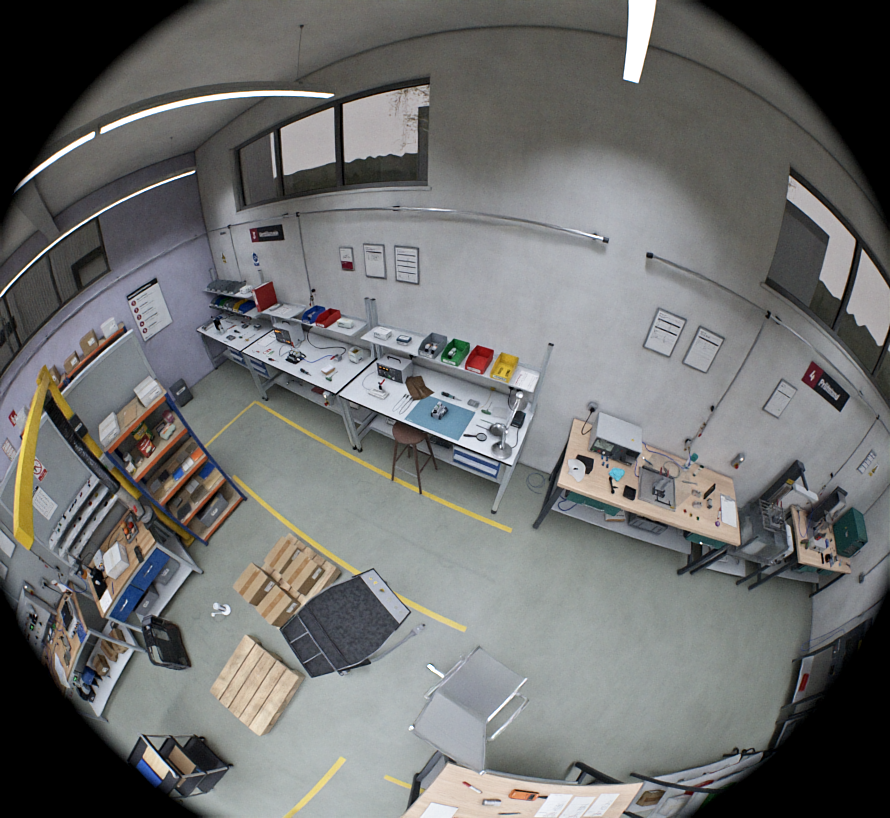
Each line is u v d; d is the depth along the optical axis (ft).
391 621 4.818
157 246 8.378
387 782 2.787
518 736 4.000
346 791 2.294
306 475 9.945
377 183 6.553
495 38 2.606
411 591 7.275
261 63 2.533
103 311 6.792
